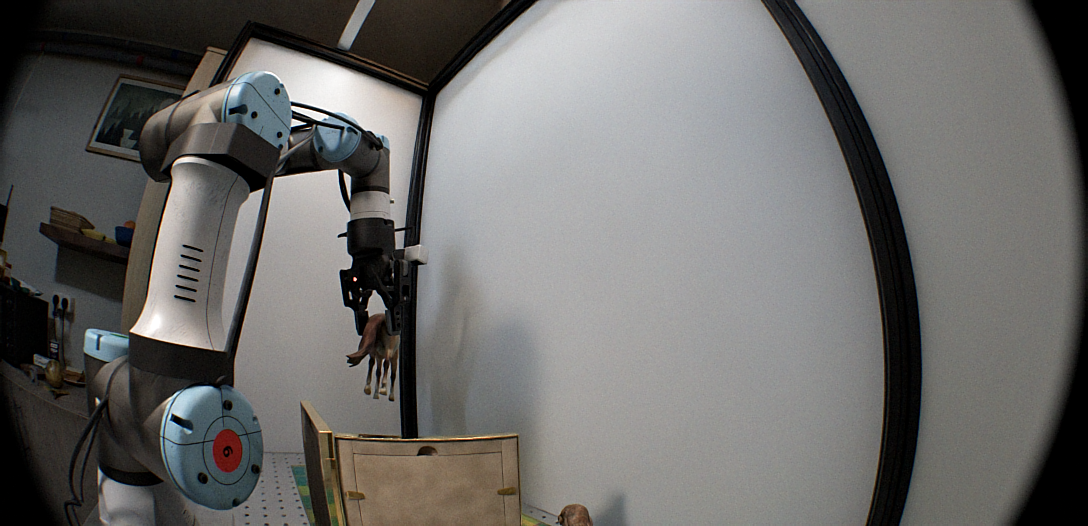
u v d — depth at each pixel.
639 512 0.294
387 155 0.494
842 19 0.131
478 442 0.209
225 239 0.179
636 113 0.397
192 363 0.128
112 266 0.614
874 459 0.145
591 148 0.444
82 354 0.406
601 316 0.389
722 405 0.267
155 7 0.563
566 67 0.511
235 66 0.527
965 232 0.063
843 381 0.190
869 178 0.181
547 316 0.451
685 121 0.345
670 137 0.358
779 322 0.245
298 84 0.651
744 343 0.265
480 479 0.201
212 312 0.161
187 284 0.143
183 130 0.162
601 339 0.383
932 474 0.067
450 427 0.578
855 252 0.202
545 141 0.516
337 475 0.168
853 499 0.145
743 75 0.295
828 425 0.189
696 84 0.338
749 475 0.227
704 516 0.243
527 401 0.449
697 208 0.323
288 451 0.486
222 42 0.973
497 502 0.199
